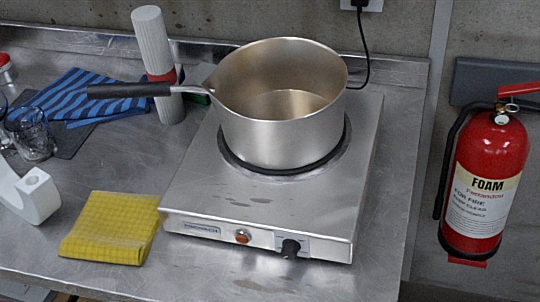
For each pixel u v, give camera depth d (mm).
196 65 1399
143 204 1082
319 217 939
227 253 995
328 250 930
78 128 1261
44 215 1028
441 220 1420
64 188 1140
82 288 977
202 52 1364
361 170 1005
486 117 1199
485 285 1730
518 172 1199
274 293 932
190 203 984
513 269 1643
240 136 976
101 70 1418
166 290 953
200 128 1120
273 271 961
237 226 953
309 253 948
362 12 1201
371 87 1284
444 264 1713
